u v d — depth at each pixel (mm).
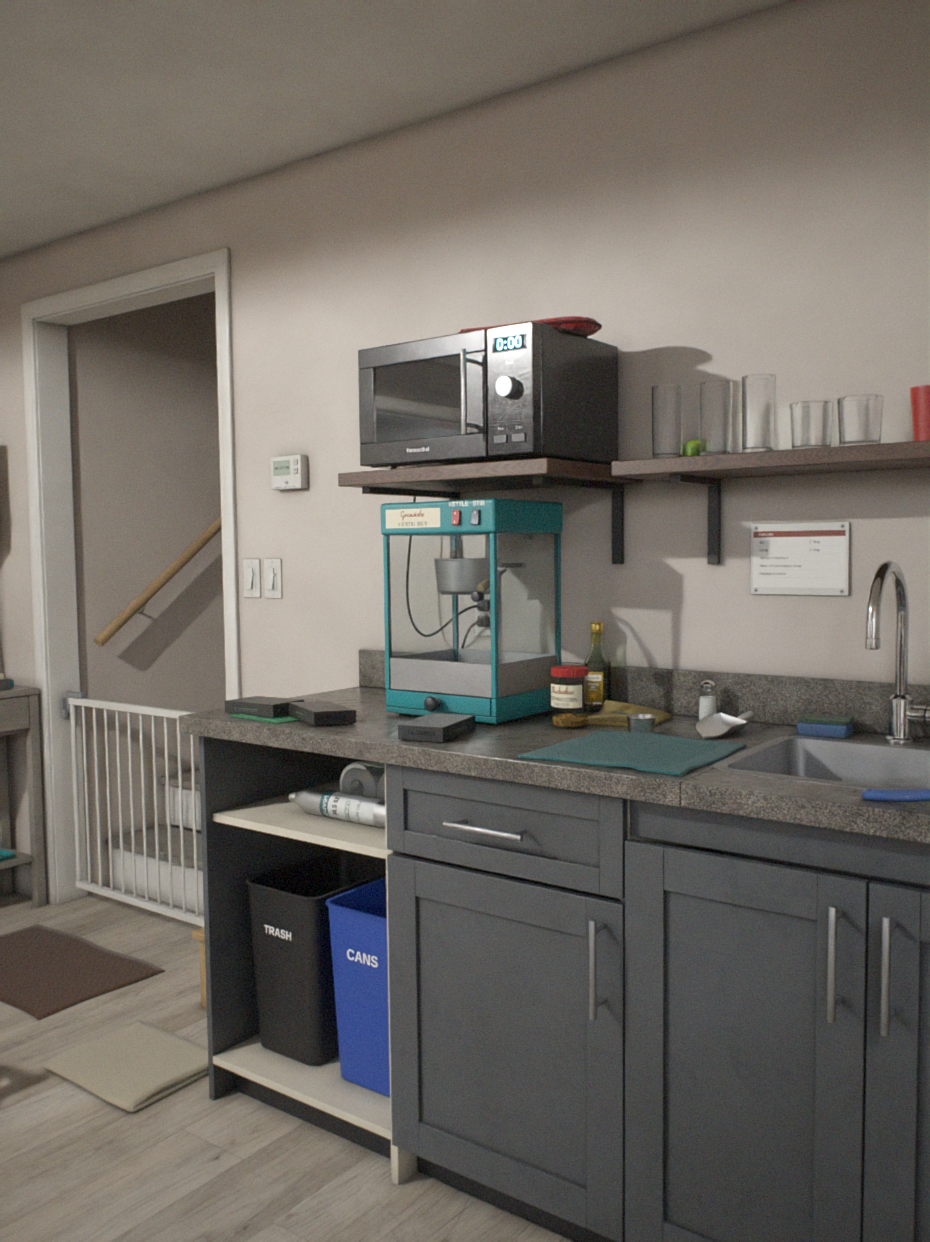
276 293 2978
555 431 2114
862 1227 1544
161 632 4195
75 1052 2647
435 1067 2019
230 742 2455
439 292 2634
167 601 4214
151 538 4142
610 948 1760
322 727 2192
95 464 3931
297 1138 2288
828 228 2057
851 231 2032
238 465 3117
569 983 1823
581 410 2193
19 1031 2817
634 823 1741
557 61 2316
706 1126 1683
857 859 1526
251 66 2323
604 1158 1793
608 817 1747
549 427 2095
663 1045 1713
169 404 4190
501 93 2476
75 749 3820
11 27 2136
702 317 2224
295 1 2050
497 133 2502
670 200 2251
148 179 3017
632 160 2298
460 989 1970
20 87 2412
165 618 4209
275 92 2456
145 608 4131
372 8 2080
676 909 1692
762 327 2148
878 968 1497
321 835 2219
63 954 3348
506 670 2191
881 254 2002
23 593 3855
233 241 3070
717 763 1771
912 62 1947
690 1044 1691
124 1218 2018
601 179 2345
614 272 2341
